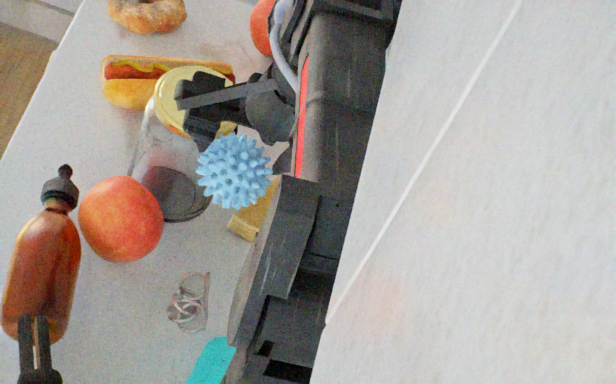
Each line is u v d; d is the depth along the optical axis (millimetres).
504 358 239
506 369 235
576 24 274
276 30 916
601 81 240
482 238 292
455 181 347
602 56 245
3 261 1110
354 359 402
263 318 686
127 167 1219
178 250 1177
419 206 387
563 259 225
